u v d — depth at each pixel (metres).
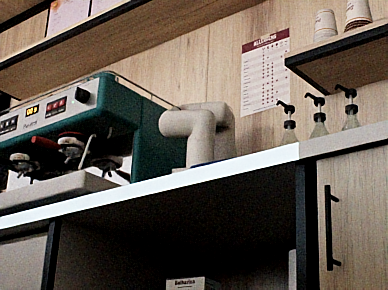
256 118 2.435
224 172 1.573
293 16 2.479
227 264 2.307
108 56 3.031
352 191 1.369
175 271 2.311
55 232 1.951
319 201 1.411
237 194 1.696
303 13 2.453
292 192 1.663
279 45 2.473
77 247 2.002
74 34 2.876
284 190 1.652
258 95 2.460
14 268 2.017
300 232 1.416
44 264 1.925
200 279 1.741
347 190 1.377
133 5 2.660
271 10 2.560
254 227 1.956
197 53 2.747
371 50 1.989
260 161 1.515
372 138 1.352
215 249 2.209
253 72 2.512
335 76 2.141
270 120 2.390
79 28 2.840
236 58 2.596
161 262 2.267
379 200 1.325
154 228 2.014
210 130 1.984
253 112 2.449
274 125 2.371
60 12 3.477
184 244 2.169
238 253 2.244
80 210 1.865
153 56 2.921
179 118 2.008
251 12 2.625
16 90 3.381
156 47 2.928
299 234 1.416
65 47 2.976
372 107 2.141
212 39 2.717
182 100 2.714
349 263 1.322
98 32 2.851
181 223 1.953
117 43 2.926
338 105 2.226
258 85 2.475
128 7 2.674
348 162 1.397
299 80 2.365
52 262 1.920
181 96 2.726
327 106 2.253
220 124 2.200
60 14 3.471
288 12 2.501
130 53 2.998
